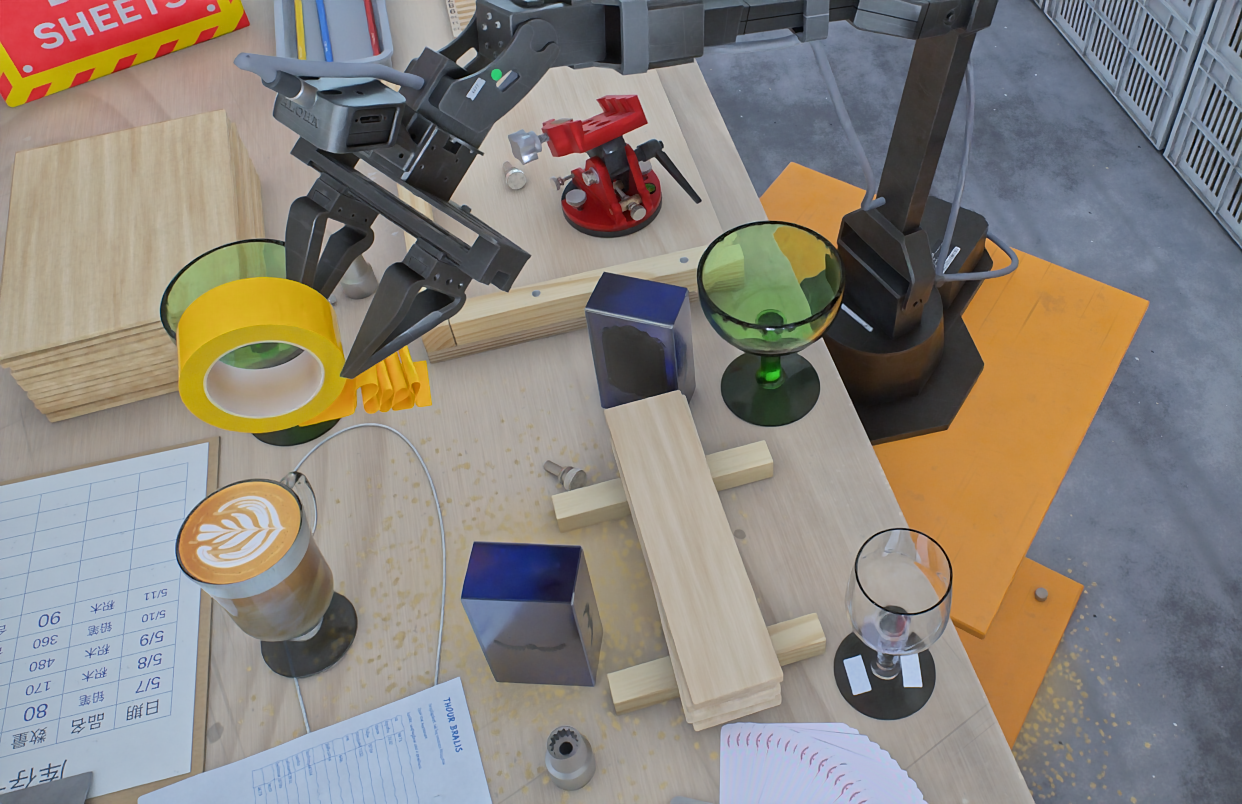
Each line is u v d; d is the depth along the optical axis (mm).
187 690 779
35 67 1192
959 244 1161
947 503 1020
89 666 791
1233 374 1969
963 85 2506
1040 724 1566
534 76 627
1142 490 1814
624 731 763
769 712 771
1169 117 2281
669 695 770
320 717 770
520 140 980
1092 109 2449
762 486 890
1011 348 1139
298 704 776
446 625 814
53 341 871
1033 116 2434
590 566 845
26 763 747
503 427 929
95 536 859
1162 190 2279
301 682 786
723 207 1100
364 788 738
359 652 801
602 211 1051
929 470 1044
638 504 803
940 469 1044
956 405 1082
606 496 859
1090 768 1526
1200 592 1696
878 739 759
